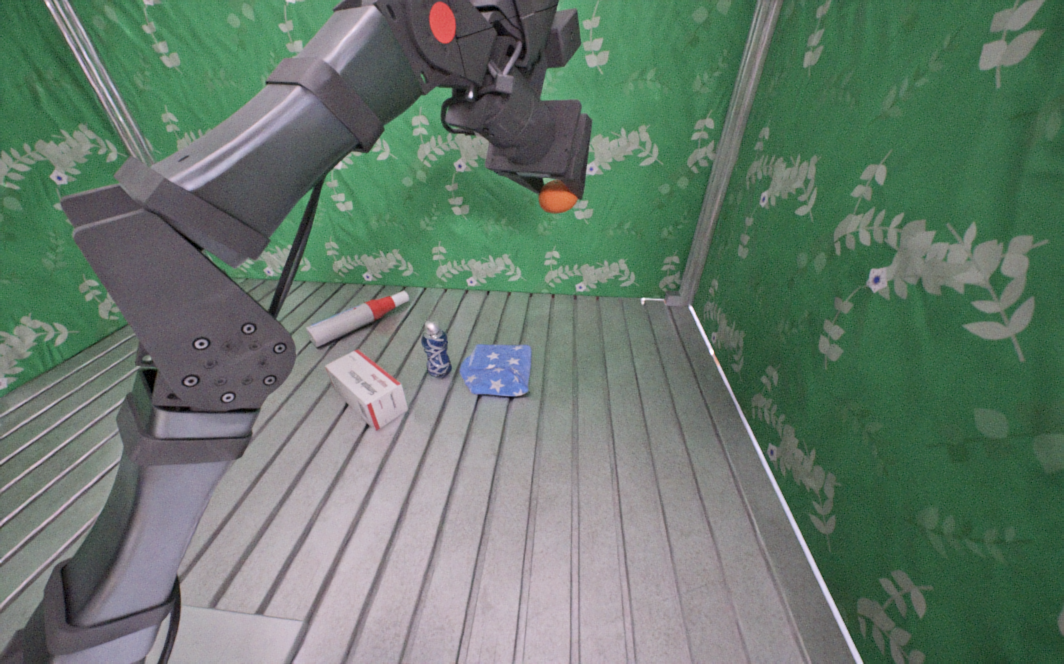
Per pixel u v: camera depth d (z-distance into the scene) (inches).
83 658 9.07
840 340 16.37
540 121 14.07
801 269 19.33
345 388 23.69
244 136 7.82
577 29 14.66
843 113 17.01
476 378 26.58
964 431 11.21
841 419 16.04
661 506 19.64
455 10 9.78
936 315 12.25
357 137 9.22
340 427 23.58
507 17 11.44
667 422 23.88
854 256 15.86
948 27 12.43
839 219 16.86
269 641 14.46
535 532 18.27
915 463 12.66
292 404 25.18
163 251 7.19
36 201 26.88
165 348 7.79
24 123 26.06
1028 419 9.72
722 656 14.44
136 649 9.96
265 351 9.31
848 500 15.40
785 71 21.89
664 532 18.73
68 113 28.30
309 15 26.32
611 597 16.04
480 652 14.55
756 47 23.92
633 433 23.17
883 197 14.58
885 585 13.50
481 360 28.09
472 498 19.71
